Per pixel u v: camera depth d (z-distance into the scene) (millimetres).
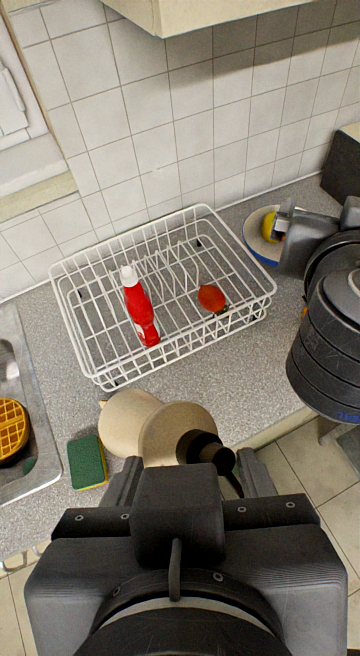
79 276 888
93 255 894
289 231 256
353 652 448
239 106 724
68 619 101
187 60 598
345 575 99
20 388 928
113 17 496
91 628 94
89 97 578
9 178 677
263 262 791
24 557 878
